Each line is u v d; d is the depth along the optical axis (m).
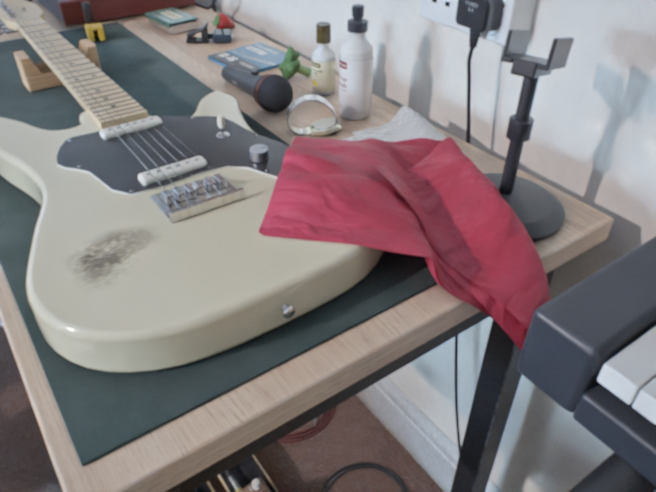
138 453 0.386
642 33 0.568
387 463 1.242
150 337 0.413
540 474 0.936
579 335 0.355
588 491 0.341
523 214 0.582
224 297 0.440
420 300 0.506
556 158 0.701
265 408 0.415
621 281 0.394
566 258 0.587
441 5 0.716
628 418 0.349
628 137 0.617
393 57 0.881
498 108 0.748
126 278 0.457
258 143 0.636
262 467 1.158
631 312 0.371
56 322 0.420
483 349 0.946
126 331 0.412
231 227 0.513
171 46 1.040
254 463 1.163
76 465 0.379
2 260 0.545
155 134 0.653
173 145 0.632
